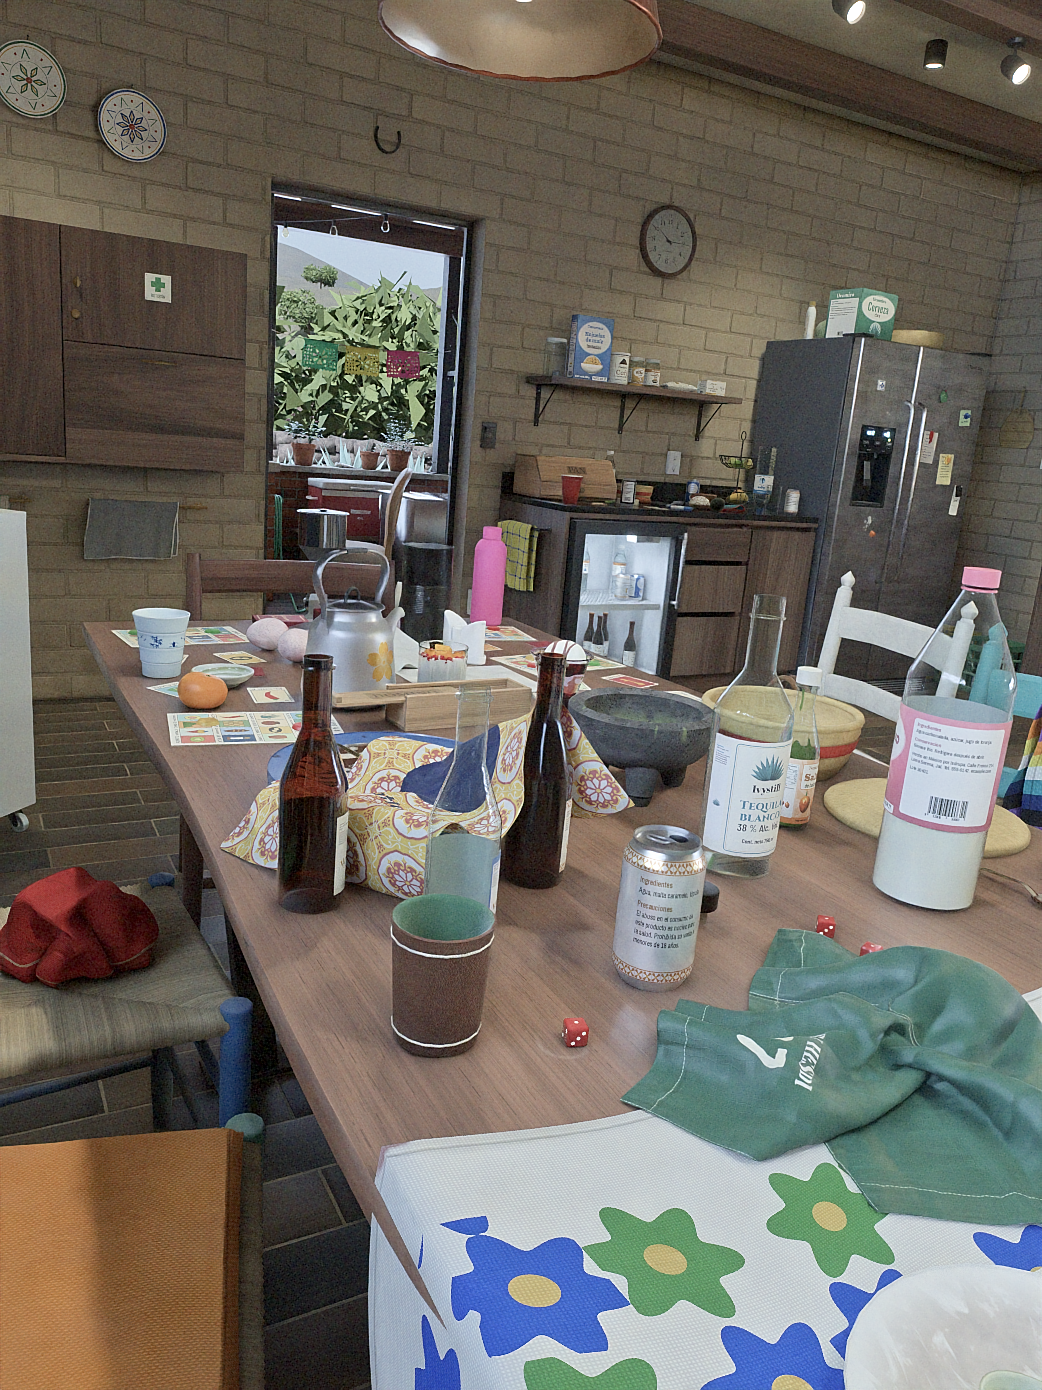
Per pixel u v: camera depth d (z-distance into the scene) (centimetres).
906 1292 51.6
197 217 396.3
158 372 375.9
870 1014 72.2
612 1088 69.4
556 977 83.1
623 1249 54.5
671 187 489.6
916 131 537.7
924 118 474.4
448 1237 52.3
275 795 102.8
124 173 380.9
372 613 154.1
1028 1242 58.4
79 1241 87.2
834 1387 48.0
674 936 80.3
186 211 393.9
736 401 509.1
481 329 462.1
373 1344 60.7
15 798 280.1
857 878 108.2
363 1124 63.7
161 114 379.6
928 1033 75.5
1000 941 96.3
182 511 421.2
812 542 505.6
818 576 510.0
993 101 485.6
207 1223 90.4
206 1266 85.9
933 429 511.3
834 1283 54.3
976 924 99.5
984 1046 74.4
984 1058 74.1
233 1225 92.1
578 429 498.4
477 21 149.0
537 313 473.1
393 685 151.2
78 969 132.1
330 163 414.1
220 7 382.1
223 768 125.4
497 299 462.3
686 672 488.4
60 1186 93.0
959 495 530.7
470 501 480.9
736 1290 53.0
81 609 412.0
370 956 83.9
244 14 386.4
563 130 457.2
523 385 478.7
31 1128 171.2
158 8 372.9
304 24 397.0
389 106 419.3
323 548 552.3
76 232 352.6
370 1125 63.7
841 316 503.5
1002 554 618.1
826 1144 65.0
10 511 265.8
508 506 480.2
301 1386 129.6
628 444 513.8
